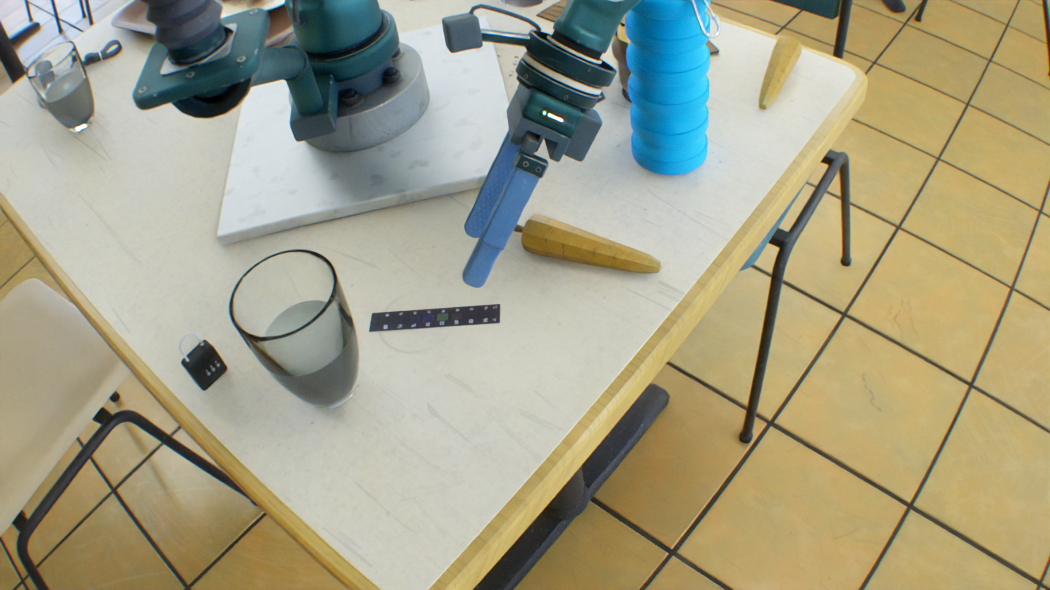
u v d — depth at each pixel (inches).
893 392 54.40
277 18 41.20
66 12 126.06
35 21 127.81
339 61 28.59
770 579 47.15
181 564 52.62
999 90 75.89
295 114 27.42
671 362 59.00
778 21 87.56
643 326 24.57
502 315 25.55
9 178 36.13
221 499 55.92
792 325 59.58
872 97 76.58
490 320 25.45
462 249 27.65
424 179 29.39
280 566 51.97
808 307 60.46
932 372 54.88
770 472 52.05
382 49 29.21
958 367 54.74
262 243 29.29
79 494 57.32
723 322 60.66
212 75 12.35
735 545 49.09
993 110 73.68
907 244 63.22
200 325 27.02
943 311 58.25
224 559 52.66
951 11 87.31
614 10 20.40
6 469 38.24
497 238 22.23
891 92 76.90
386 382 24.44
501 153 24.76
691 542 49.72
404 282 27.01
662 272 25.85
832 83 31.46
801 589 46.31
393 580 20.22
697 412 55.94
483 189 25.33
